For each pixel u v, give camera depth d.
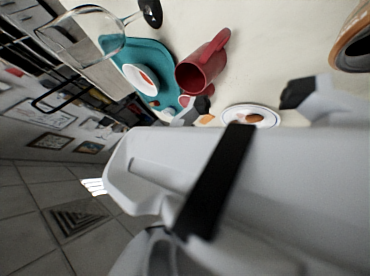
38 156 1.783
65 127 1.848
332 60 0.095
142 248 0.054
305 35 0.139
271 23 0.142
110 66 0.635
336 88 0.175
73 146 2.126
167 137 0.069
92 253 0.941
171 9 0.176
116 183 0.065
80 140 2.166
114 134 2.737
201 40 0.199
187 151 0.057
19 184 1.248
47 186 1.401
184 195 0.051
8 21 0.914
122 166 0.079
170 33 0.212
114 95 0.741
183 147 0.060
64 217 1.125
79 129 2.037
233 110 0.336
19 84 1.263
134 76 0.370
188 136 0.061
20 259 0.727
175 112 0.582
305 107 0.055
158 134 0.075
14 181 1.254
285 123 0.298
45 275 0.712
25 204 1.072
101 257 0.943
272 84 0.215
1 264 0.674
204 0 0.150
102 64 0.602
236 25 0.159
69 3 0.251
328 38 0.133
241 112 0.333
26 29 0.972
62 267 0.781
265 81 0.216
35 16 0.971
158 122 3.259
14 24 0.927
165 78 0.346
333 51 0.091
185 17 0.177
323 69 0.161
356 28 0.076
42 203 1.159
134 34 0.250
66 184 1.592
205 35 0.188
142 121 3.189
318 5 0.116
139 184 0.062
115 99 0.757
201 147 0.054
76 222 1.111
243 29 0.160
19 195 1.128
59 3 0.928
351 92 0.171
